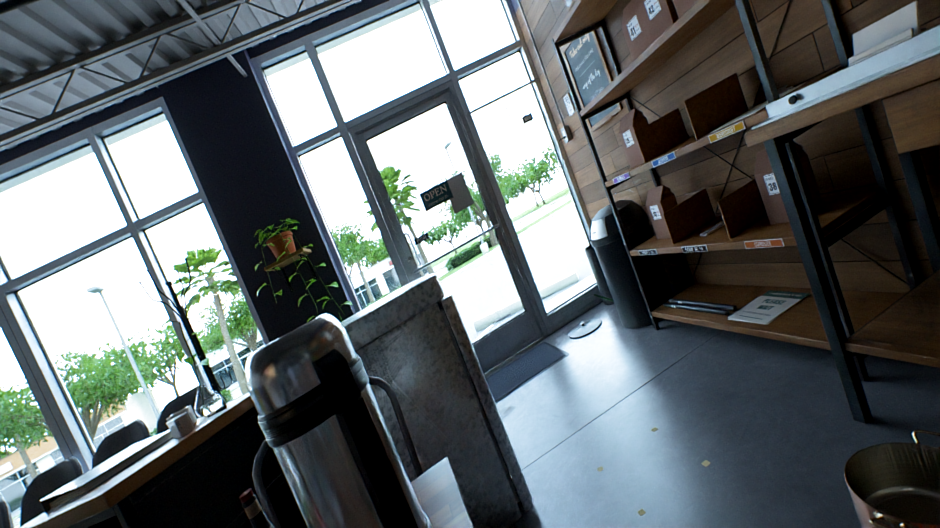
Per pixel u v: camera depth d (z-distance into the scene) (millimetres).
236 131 2920
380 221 3239
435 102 3365
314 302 2758
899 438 1136
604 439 1808
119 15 2303
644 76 2225
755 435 1401
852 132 1446
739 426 1475
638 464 1560
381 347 1424
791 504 1122
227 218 2908
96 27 2299
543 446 2004
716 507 1229
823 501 1086
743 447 1381
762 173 1596
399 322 1465
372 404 452
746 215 1752
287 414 391
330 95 3164
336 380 399
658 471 1477
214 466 1333
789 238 1435
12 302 2770
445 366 1499
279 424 393
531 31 3318
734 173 1983
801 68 1524
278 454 408
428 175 3335
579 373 2539
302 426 393
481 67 3459
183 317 2583
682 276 2672
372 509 413
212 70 2890
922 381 1261
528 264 3490
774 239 1491
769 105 1184
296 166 3113
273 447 407
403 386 1442
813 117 1012
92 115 2844
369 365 1407
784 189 1187
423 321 1481
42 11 2074
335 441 403
